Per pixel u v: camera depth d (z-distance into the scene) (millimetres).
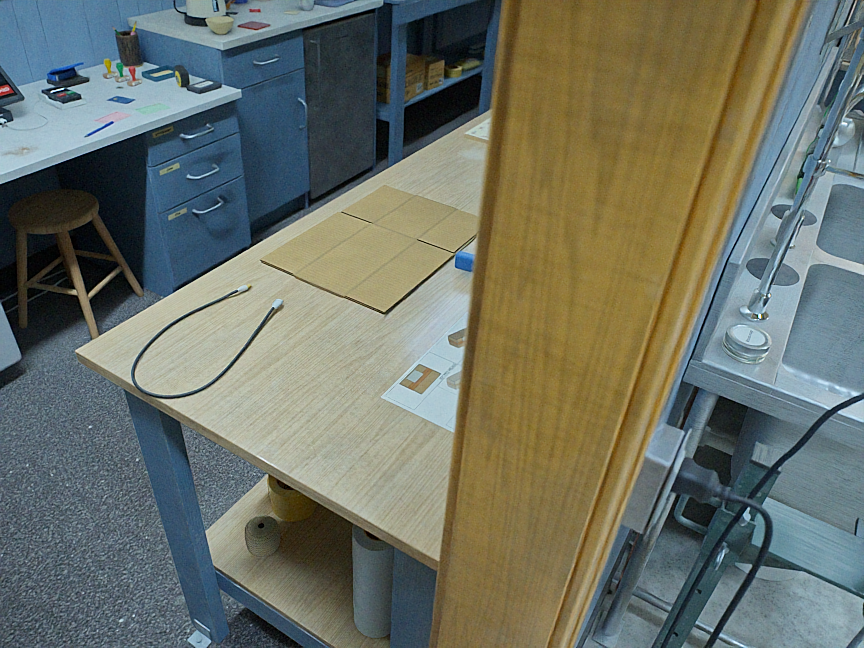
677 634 1049
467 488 626
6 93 2133
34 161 1956
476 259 497
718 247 447
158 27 2653
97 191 2602
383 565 1217
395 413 1037
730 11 329
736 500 603
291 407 1033
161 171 2387
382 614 1316
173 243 2558
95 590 1703
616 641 1675
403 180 1695
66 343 2461
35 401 2218
